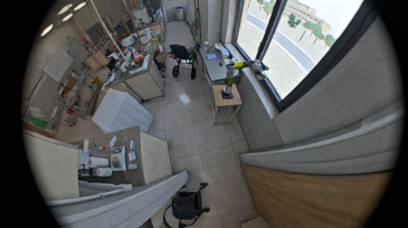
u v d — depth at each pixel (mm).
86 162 607
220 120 1935
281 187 543
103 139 812
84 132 1586
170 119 1917
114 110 1026
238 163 1575
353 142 145
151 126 1833
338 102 299
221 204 1244
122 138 848
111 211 166
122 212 210
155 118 1915
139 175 701
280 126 844
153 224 594
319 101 422
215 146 1710
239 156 1631
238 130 1849
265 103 1017
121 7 2768
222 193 1337
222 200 1278
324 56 357
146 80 1557
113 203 215
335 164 204
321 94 400
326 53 336
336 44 253
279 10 513
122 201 257
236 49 1481
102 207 154
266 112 997
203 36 1947
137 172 711
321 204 203
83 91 2307
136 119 1422
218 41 1746
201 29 1941
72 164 186
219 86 1339
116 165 649
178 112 1991
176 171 1484
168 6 3992
